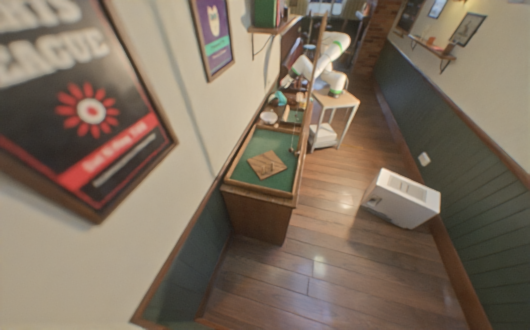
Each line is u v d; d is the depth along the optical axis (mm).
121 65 404
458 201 1537
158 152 564
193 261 973
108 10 352
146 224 584
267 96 1823
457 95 1773
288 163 1212
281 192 1001
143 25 442
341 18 5998
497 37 1490
